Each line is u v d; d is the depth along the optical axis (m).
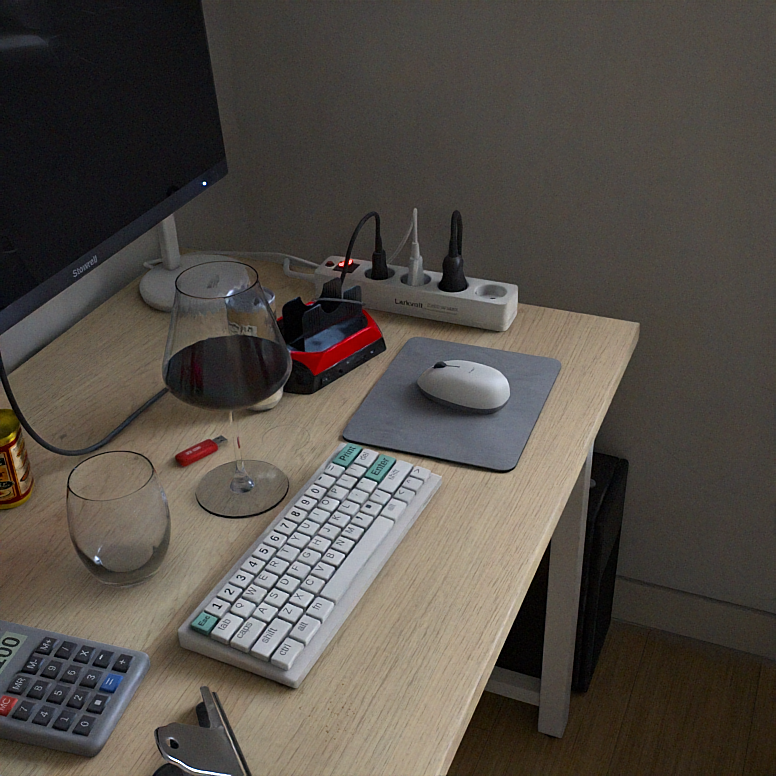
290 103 1.681
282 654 0.876
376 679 0.878
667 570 1.856
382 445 1.144
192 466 1.128
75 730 0.823
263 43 1.646
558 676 1.645
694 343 1.621
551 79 1.502
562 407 1.203
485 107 1.560
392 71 1.588
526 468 1.110
